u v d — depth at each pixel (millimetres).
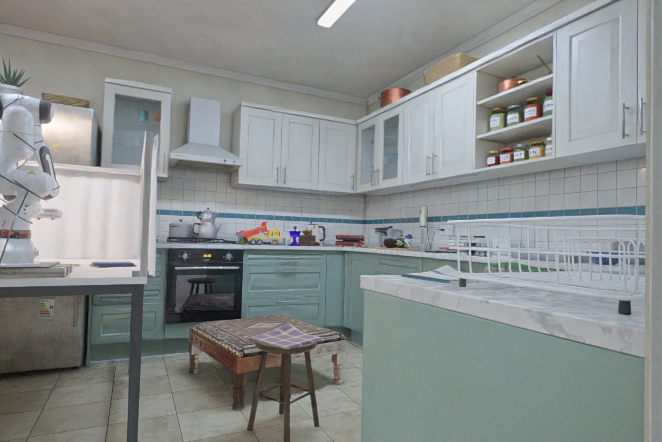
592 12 2055
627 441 426
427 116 3207
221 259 3308
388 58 3575
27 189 1594
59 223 2654
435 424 691
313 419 2058
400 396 783
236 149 3798
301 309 3659
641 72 1841
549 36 2271
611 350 445
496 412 578
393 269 3107
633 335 425
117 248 2792
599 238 610
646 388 344
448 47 3340
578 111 2100
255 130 3749
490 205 2999
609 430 442
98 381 2625
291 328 2169
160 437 1929
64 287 1591
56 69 3347
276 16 2943
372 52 3469
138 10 2915
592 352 462
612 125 1949
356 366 3082
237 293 3362
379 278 878
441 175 3024
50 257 2620
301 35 3210
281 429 2044
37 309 2685
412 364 754
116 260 2626
